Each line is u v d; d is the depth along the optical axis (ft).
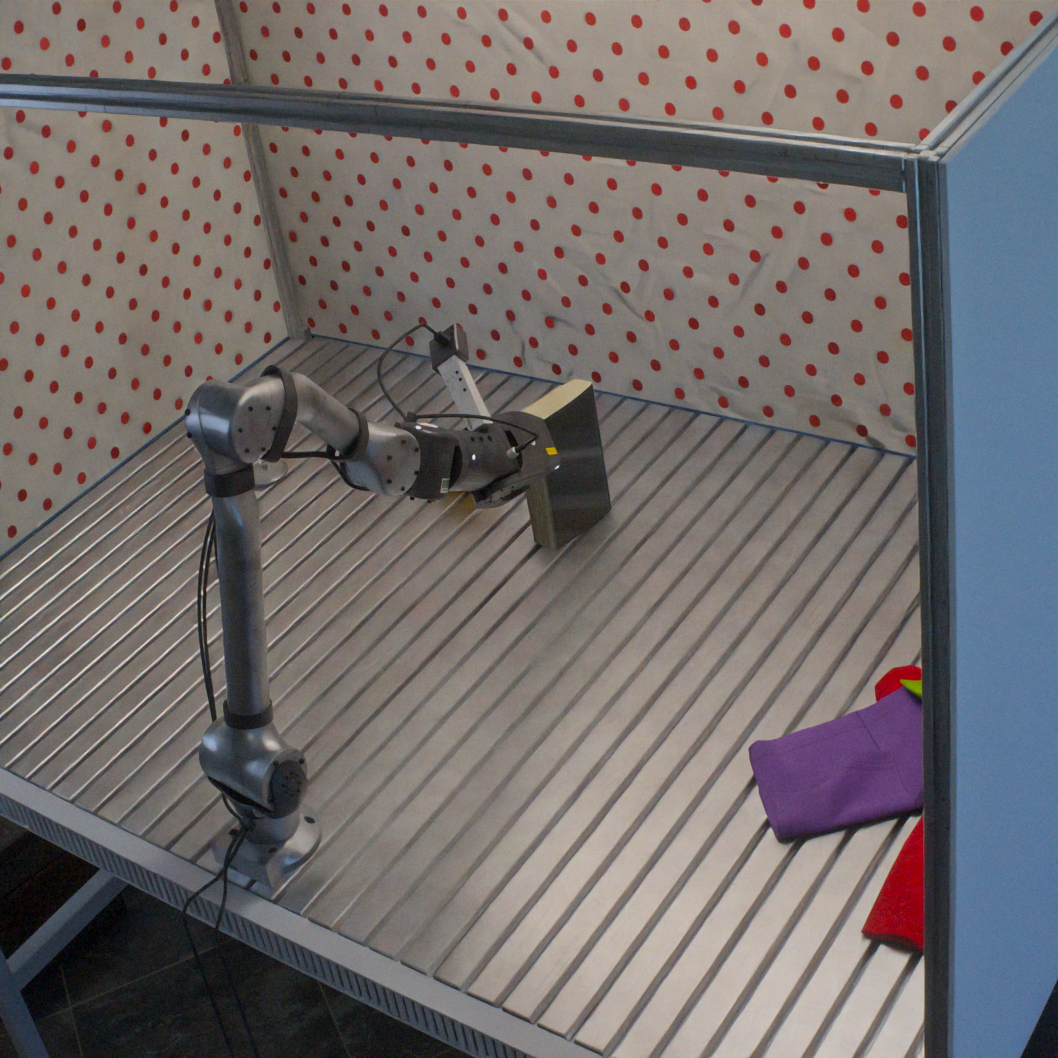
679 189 7.235
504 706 6.288
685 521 7.095
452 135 3.451
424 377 8.555
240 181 8.666
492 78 7.536
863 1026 4.789
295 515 7.684
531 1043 4.966
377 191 8.332
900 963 4.958
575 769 5.934
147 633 7.077
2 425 7.658
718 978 5.039
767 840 5.485
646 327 7.741
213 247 8.596
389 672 6.577
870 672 6.135
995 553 3.430
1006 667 3.659
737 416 7.683
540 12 7.190
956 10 6.048
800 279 7.094
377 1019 8.504
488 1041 5.046
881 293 6.884
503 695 6.370
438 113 3.443
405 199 8.245
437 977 5.236
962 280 2.971
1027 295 3.310
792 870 5.354
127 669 6.884
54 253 7.722
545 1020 5.018
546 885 5.523
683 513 7.147
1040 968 4.564
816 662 6.191
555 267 7.888
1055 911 4.575
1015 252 3.200
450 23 7.516
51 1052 8.633
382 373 8.678
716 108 6.910
